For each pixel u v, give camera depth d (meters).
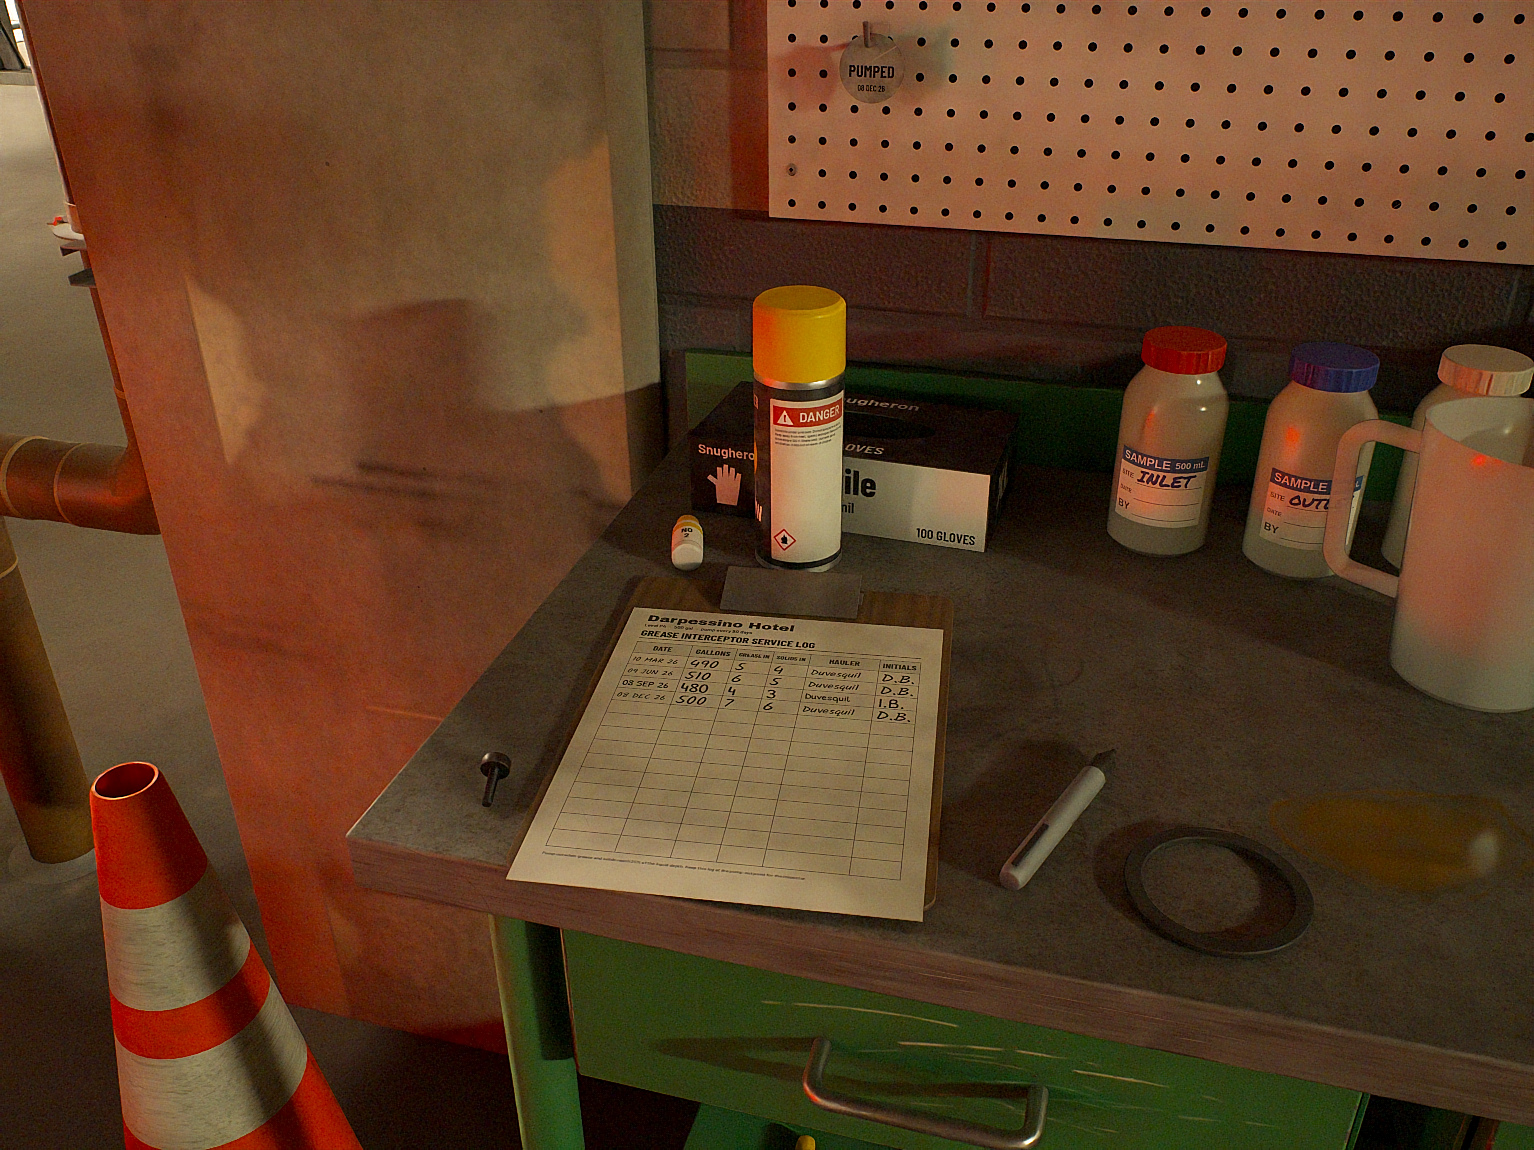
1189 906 0.671
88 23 1.173
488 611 1.368
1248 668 0.862
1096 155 1.006
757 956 0.681
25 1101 1.653
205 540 1.429
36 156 6.628
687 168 1.118
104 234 1.276
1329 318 1.035
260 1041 1.185
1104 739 0.795
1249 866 0.697
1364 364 0.894
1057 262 1.072
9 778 1.947
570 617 0.925
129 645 2.589
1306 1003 0.615
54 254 5.049
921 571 0.979
